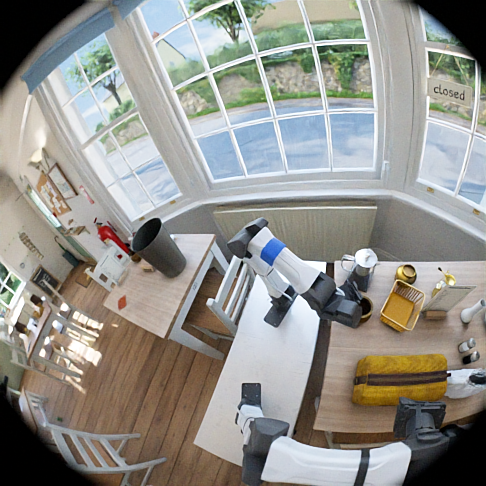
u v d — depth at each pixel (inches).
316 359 44.26
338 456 4.43
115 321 72.94
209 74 31.31
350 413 15.04
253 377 22.46
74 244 103.95
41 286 90.50
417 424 5.02
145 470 24.14
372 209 39.70
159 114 38.82
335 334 23.36
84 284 103.07
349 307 15.20
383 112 27.10
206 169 52.71
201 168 52.51
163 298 37.20
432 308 18.08
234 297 34.88
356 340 21.65
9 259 69.53
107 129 36.63
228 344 54.79
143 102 35.71
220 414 19.27
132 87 31.96
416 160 28.65
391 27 12.05
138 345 61.35
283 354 23.79
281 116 36.00
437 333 16.68
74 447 24.22
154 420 38.90
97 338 67.76
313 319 26.13
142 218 56.26
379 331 21.15
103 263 40.24
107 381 50.76
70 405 40.83
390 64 18.05
